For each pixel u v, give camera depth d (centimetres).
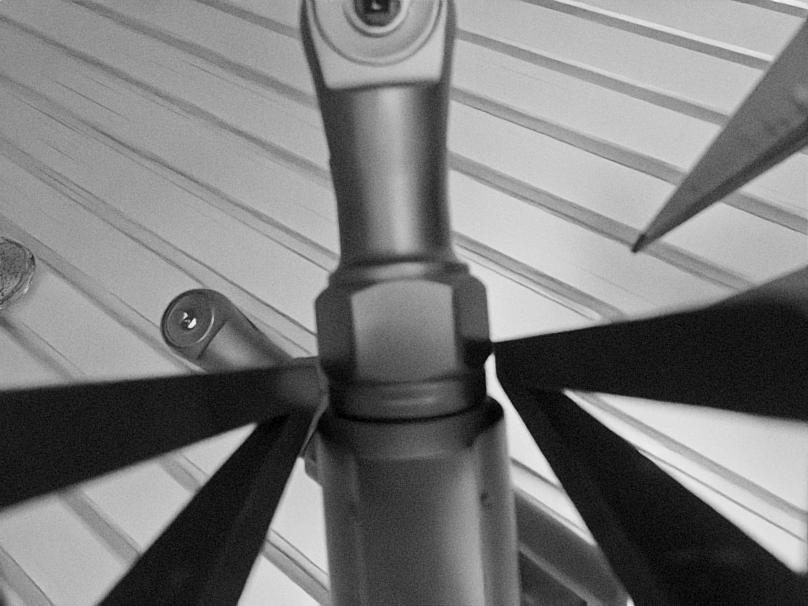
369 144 8.2
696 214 8.9
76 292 24.2
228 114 26.7
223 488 7.0
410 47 8.5
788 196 19.9
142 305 23.3
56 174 29.0
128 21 31.8
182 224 24.6
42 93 30.0
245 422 6.8
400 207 8.3
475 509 7.6
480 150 23.1
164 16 30.5
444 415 8.1
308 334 22.6
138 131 27.4
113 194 26.1
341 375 8.4
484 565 7.7
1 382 23.2
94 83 29.4
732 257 19.4
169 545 6.1
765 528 16.1
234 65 28.5
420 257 8.2
